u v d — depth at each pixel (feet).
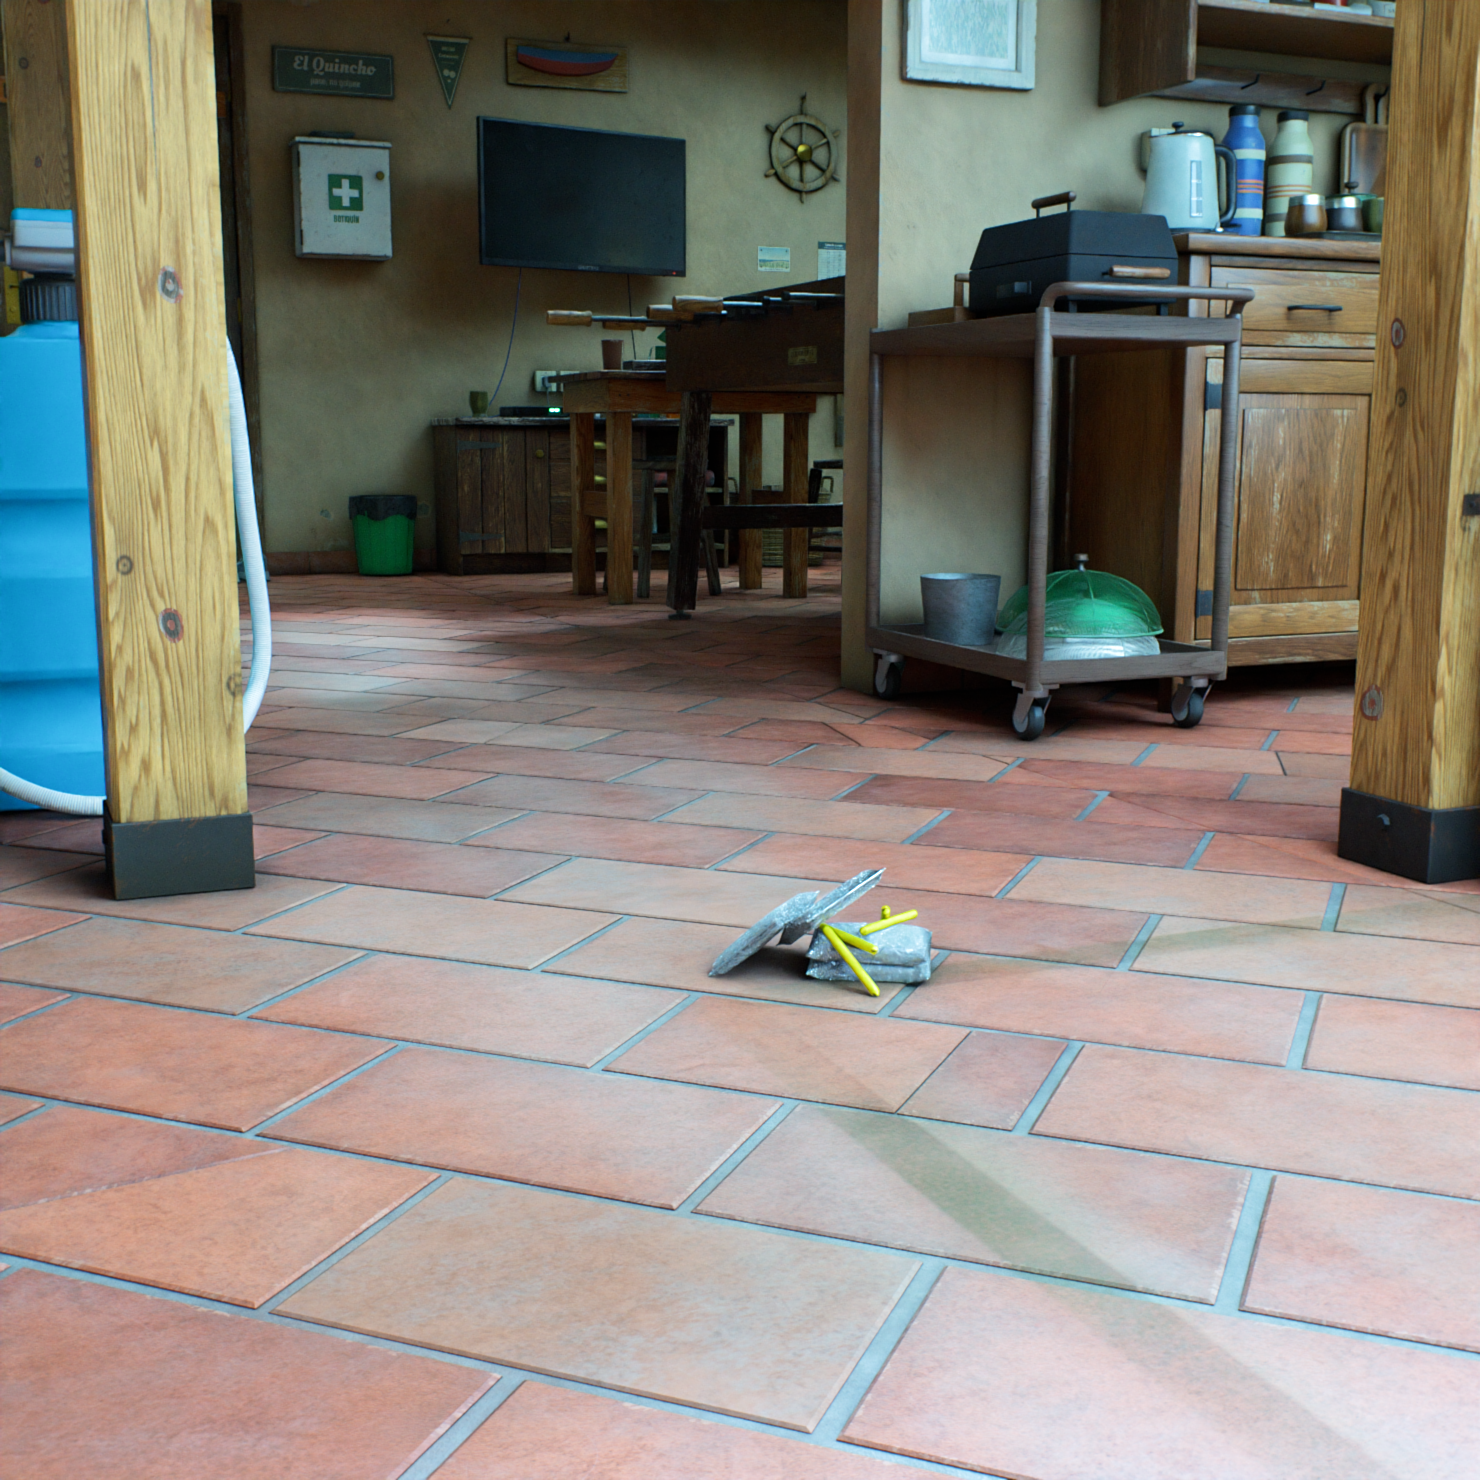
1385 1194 4.090
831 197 24.680
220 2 21.201
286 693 12.071
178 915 6.469
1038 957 5.960
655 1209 4.032
